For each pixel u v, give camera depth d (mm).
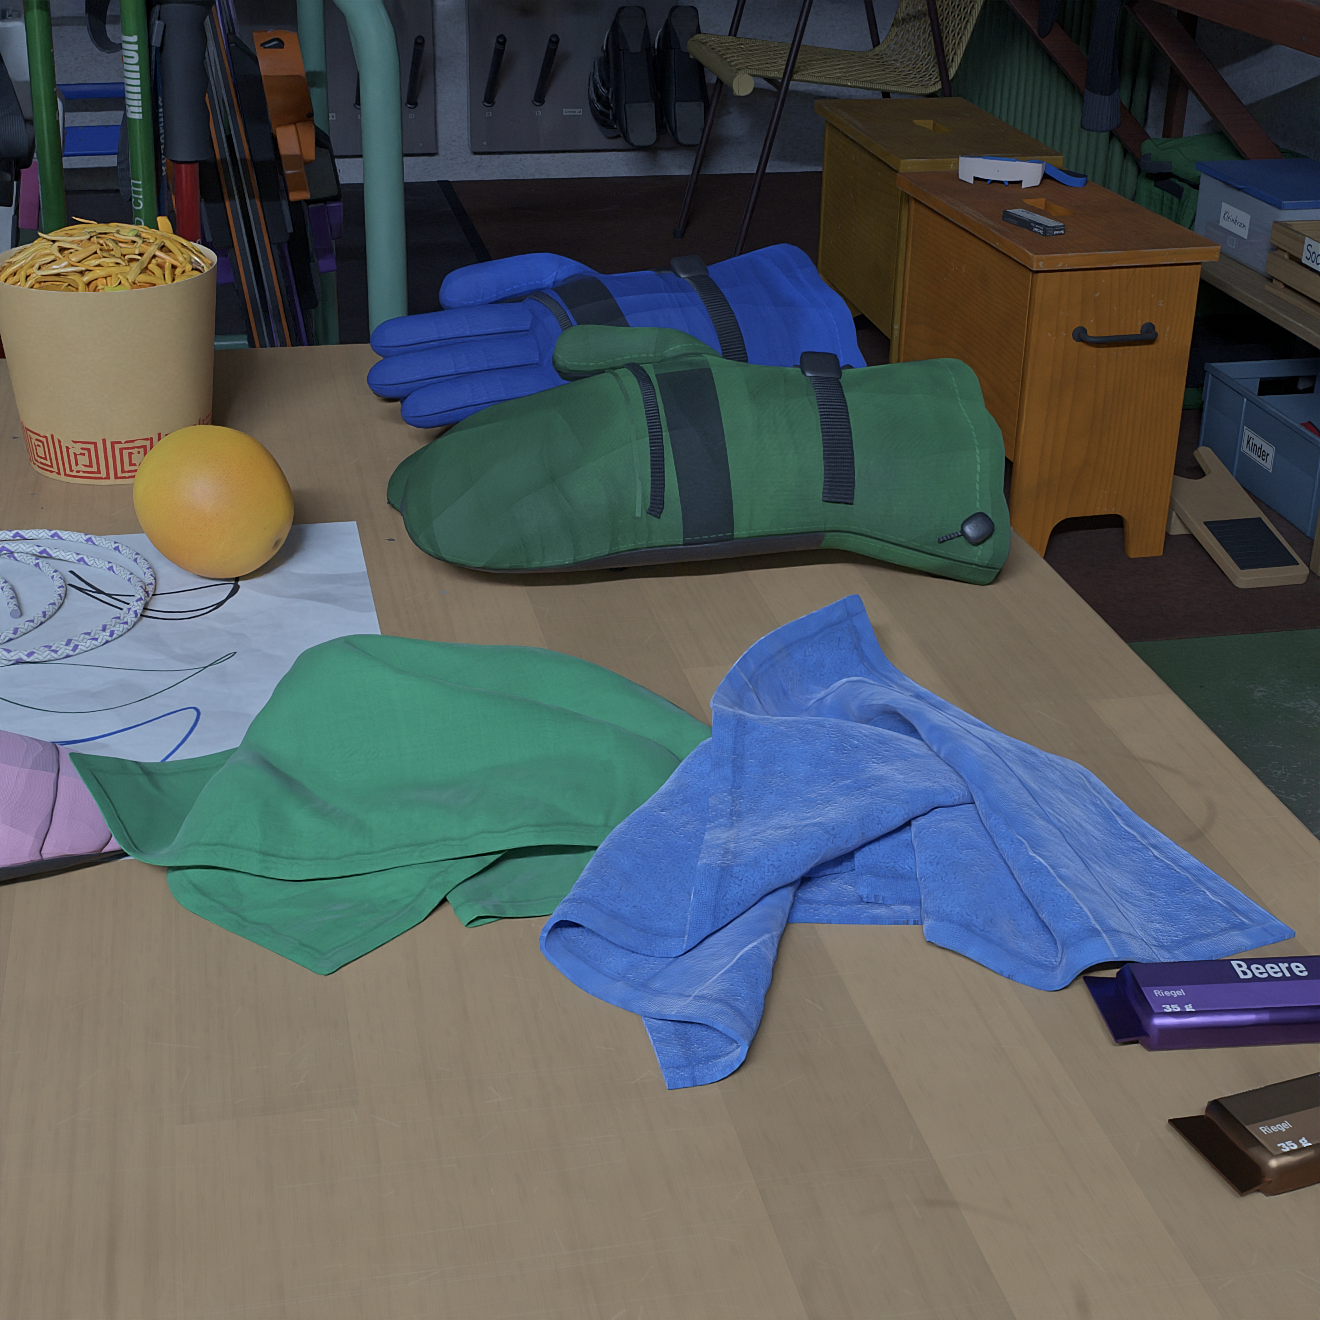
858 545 915
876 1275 527
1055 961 653
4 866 671
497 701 733
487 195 4916
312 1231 538
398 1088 593
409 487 913
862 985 644
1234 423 3233
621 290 1078
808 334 1095
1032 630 888
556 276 1112
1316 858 720
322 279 2034
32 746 711
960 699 826
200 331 1016
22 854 673
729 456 892
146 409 1008
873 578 936
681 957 647
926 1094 595
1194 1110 591
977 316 2933
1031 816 692
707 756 724
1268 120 3741
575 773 721
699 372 916
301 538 964
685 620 890
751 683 792
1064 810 715
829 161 3652
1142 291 2783
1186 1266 533
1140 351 2820
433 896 676
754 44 4366
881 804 690
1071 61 3964
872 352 3834
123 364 991
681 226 4569
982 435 918
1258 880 706
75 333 980
